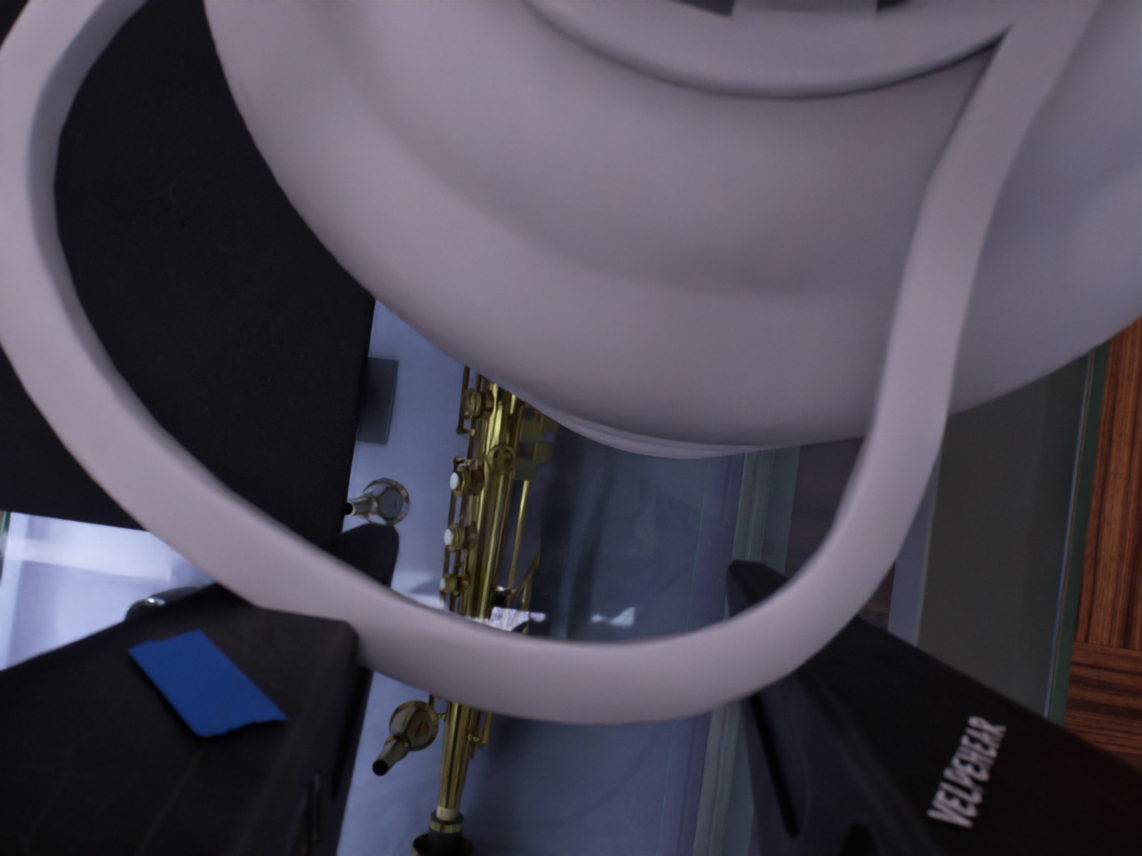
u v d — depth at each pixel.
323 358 0.239
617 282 0.085
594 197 0.080
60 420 0.079
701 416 0.089
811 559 0.076
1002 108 0.071
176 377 0.241
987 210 0.071
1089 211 0.082
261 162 0.242
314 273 0.240
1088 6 0.070
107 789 0.052
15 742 0.055
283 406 0.239
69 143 0.245
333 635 0.075
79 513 0.241
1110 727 1.140
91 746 0.056
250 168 0.242
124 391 0.080
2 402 0.243
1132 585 1.145
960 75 0.075
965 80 0.075
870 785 0.064
